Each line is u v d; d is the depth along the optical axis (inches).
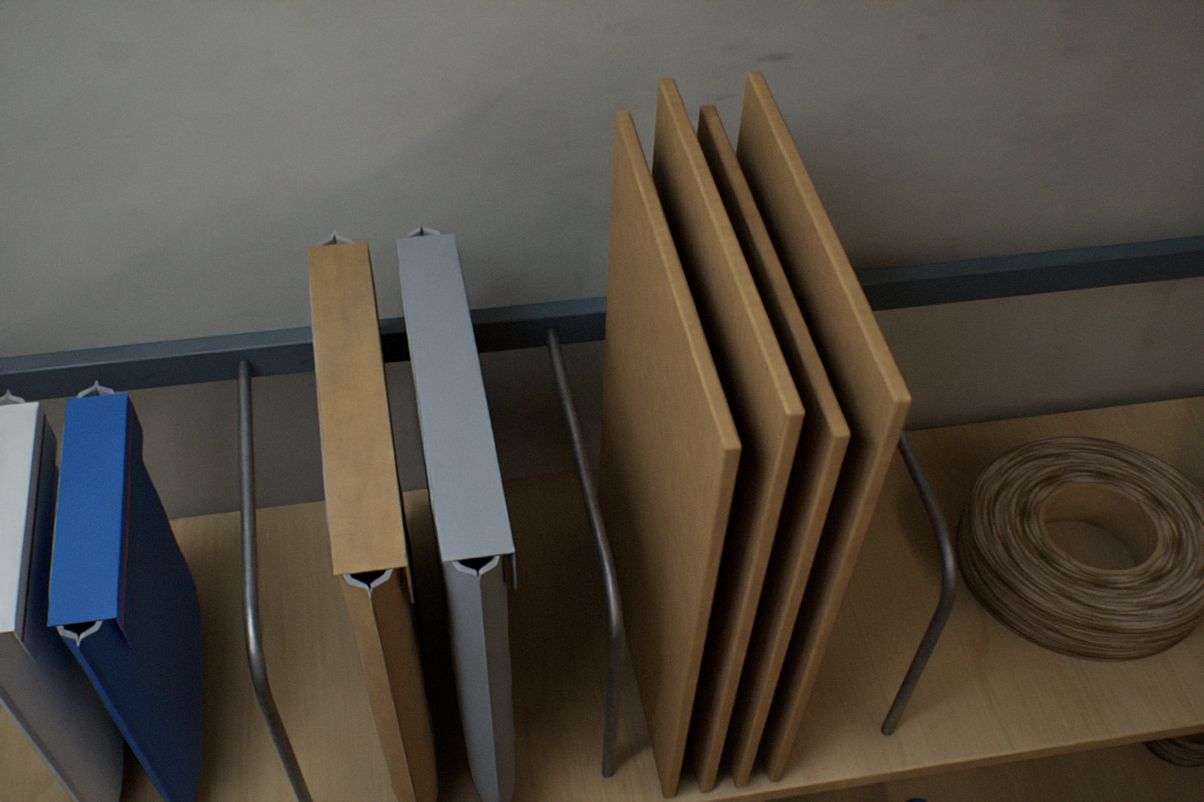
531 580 37.91
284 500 41.21
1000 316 40.04
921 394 42.58
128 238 31.73
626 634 36.57
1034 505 37.91
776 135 25.97
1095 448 39.38
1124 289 40.03
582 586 37.83
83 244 31.64
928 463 41.17
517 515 39.42
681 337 23.81
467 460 24.64
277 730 28.69
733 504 25.69
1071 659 36.67
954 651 36.74
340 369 26.07
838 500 25.04
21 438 28.11
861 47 30.95
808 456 23.43
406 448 40.17
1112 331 41.64
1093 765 56.03
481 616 23.97
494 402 39.13
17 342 33.83
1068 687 36.08
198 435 38.00
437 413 25.38
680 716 29.74
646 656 33.33
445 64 29.32
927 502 29.72
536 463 41.96
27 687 26.48
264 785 33.61
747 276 23.24
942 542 29.20
